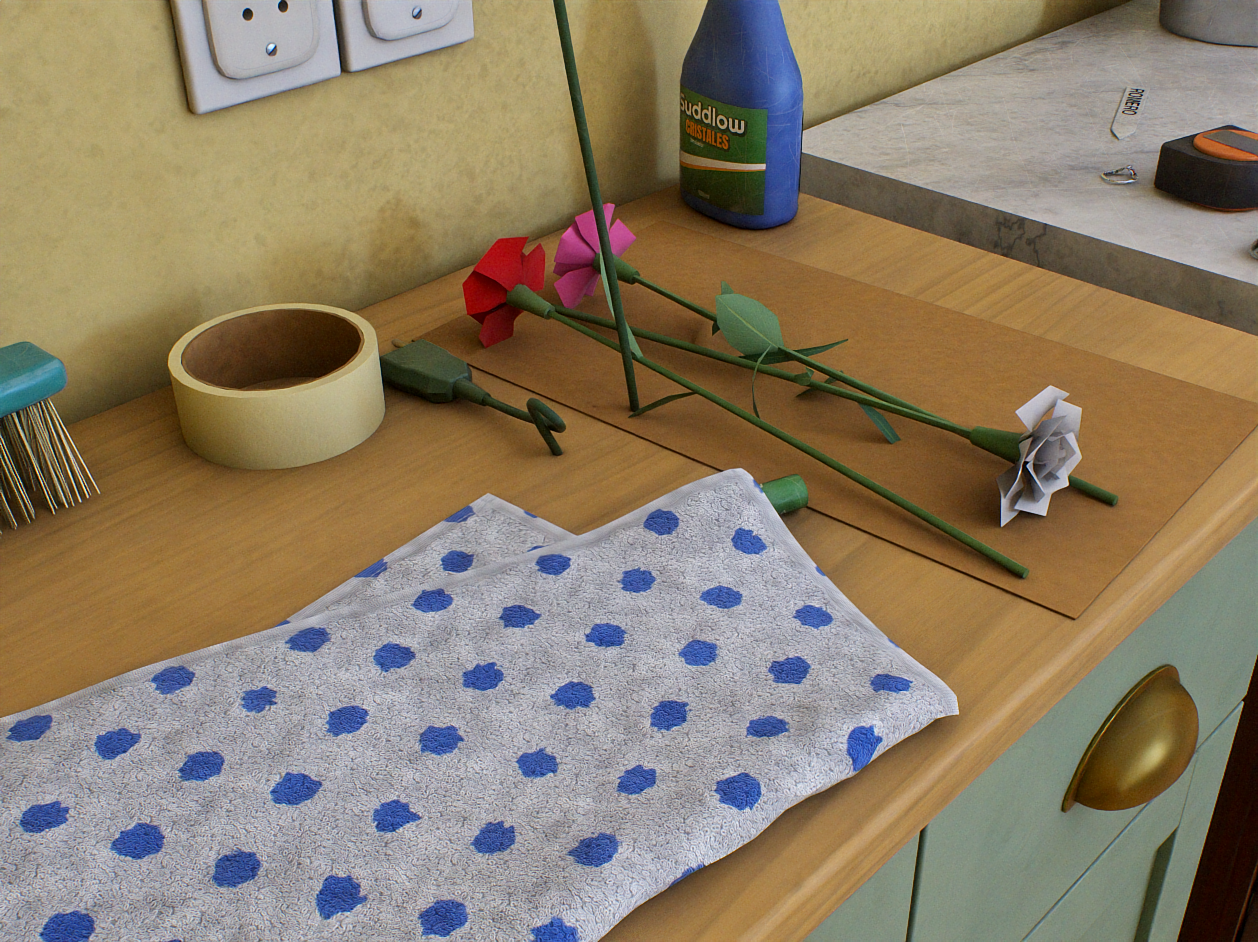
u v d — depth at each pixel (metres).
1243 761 0.905
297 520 0.591
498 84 0.792
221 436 0.619
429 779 0.452
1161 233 0.827
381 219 0.768
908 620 0.529
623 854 0.414
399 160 0.762
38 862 0.424
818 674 0.490
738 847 0.428
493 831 0.432
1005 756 0.546
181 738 0.470
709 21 0.805
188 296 0.700
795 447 0.611
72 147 0.630
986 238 0.876
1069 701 0.577
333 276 0.759
